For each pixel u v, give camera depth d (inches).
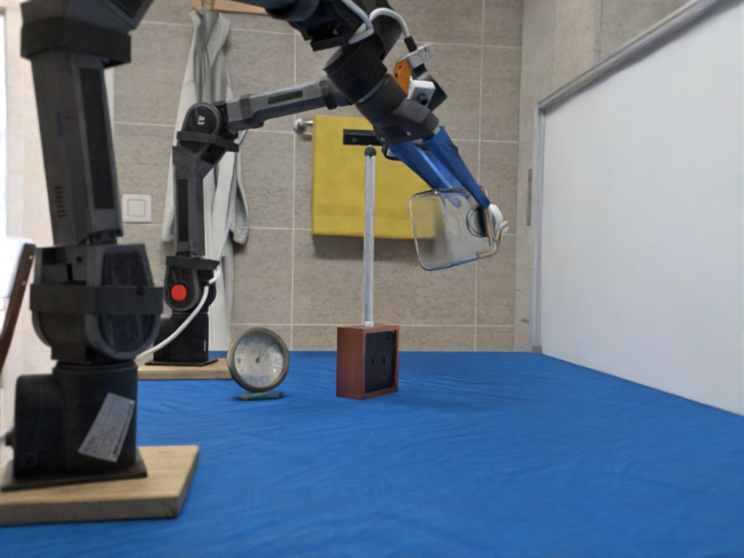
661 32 46.18
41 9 21.76
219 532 20.09
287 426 33.51
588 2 75.39
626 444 31.50
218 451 28.83
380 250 92.39
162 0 88.13
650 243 48.14
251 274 90.08
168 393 41.98
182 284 48.19
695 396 43.01
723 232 40.65
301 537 19.77
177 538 19.65
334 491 23.83
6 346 99.10
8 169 133.72
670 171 46.01
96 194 22.47
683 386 44.21
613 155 53.54
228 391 42.86
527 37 92.12
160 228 88.44
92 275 21.85
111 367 22.80
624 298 51.44
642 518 22.04
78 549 18.93
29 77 134.45
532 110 89.72
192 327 48.74
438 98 45.72
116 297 22.18
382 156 88.01
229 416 35.63
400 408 38.35
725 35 41.08
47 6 21.62
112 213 22.93
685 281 44.12
